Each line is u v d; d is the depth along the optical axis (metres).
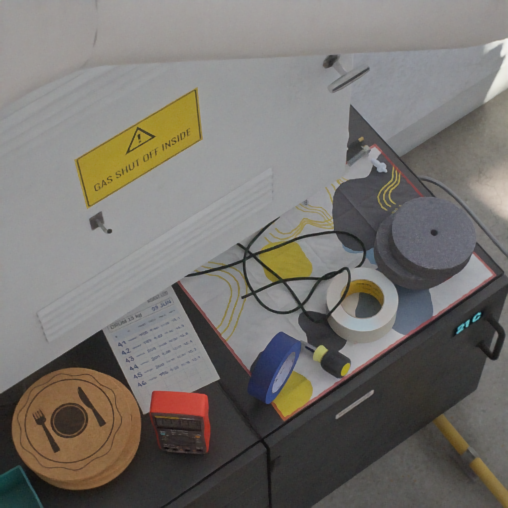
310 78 1.993
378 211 2.483
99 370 2.343
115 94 1.707
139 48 1.008
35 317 2.024
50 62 0.950
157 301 2.405
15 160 1.687
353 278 2.359
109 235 1.975
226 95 1.882
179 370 2.338
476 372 2.740
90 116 1.715
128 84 1.710
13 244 1.832
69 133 1.715
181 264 2.193
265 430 2.281
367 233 2.461
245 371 2.335
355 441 2.567
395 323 2.370
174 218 2.060
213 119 1.909
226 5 1.035
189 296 2.408
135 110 1.769
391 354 2.345
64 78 1.621
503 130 3.266
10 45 0.917
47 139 1.684
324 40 1.167
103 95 1.687
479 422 2.902
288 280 2.413
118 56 1.004
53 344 2.126
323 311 2.386
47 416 2.229
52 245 1.897
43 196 1.788
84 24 0.944
